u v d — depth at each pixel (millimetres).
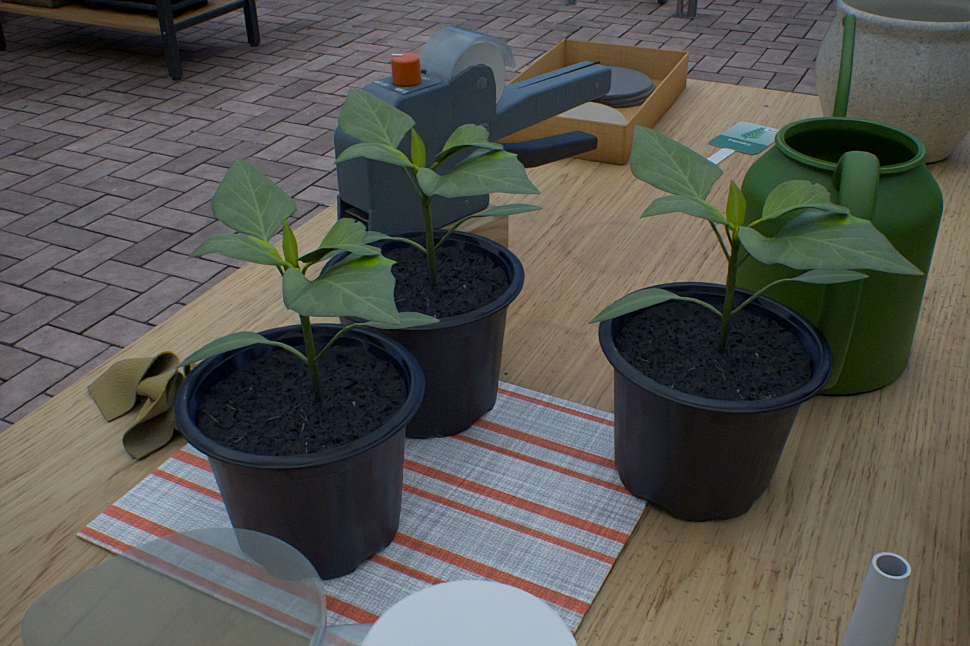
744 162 940
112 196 2974
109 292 2478
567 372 646
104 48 4297
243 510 468
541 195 881
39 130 3451
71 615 477
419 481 553
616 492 543
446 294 575
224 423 473
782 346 527
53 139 3377
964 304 713
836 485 550
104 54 4212
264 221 466
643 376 480
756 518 528
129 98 3726
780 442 507
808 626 466
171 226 2792
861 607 363
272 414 481
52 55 4210
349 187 659
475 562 500
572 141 784
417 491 546
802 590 485
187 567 499
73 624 472
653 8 4751
